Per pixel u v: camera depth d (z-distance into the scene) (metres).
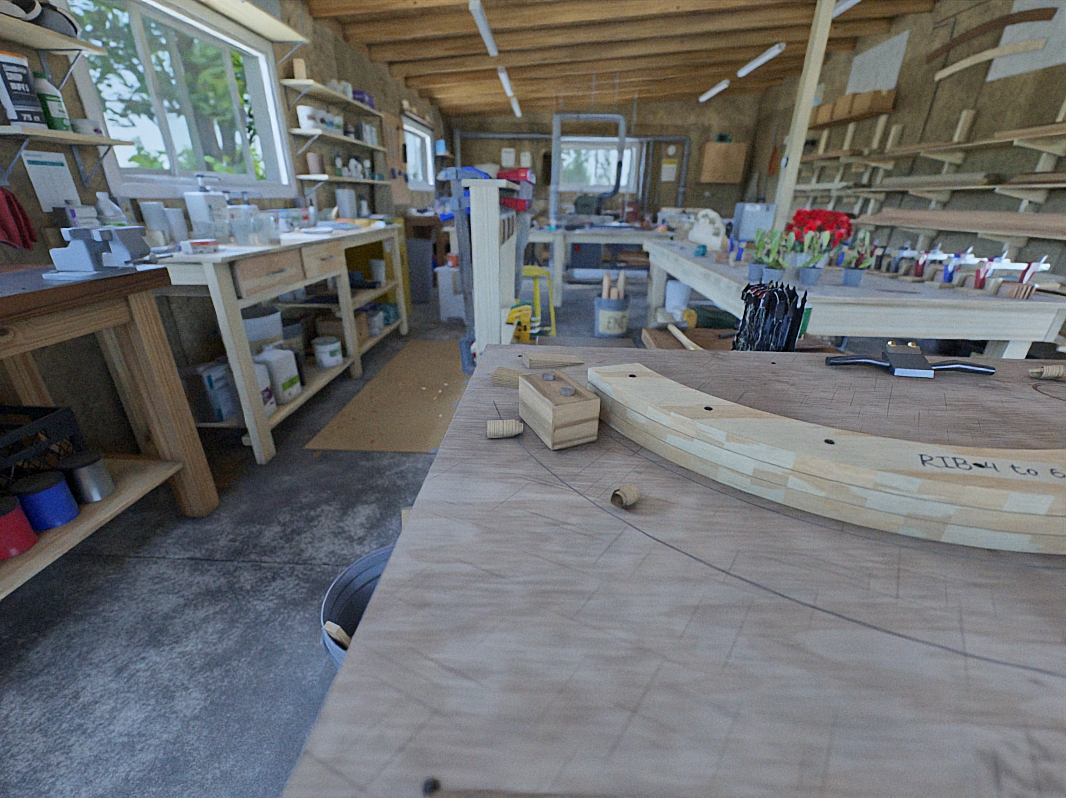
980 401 0.660
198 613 1.310
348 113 4.073
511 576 0.340
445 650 0.283
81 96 1.761
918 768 0.228
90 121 1.665
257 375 2.038
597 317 3.867
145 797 0.909
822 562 0.358
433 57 5.016
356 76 4.211
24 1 1.433
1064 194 3.096
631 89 6.619
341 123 3.570
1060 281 2.968
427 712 0.249
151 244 1.837
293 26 3.181
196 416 2.128
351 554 1.536
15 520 1.158
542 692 0.260
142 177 2.047
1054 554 0.371
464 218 1.678
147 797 0.909
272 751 0.989
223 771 0.953
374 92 4.642
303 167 3.368
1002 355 1.846
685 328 1.355
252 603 1.345
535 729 0.242
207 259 1.667
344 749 0.232
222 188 2.531
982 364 0.814
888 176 4.732
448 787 0.218
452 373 3.108
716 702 0.257
